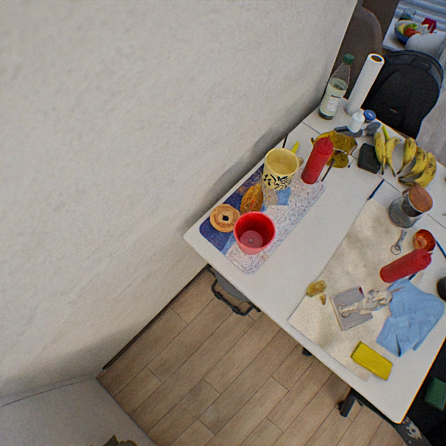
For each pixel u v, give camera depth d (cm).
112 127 38.5
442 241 76.7
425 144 184.8
